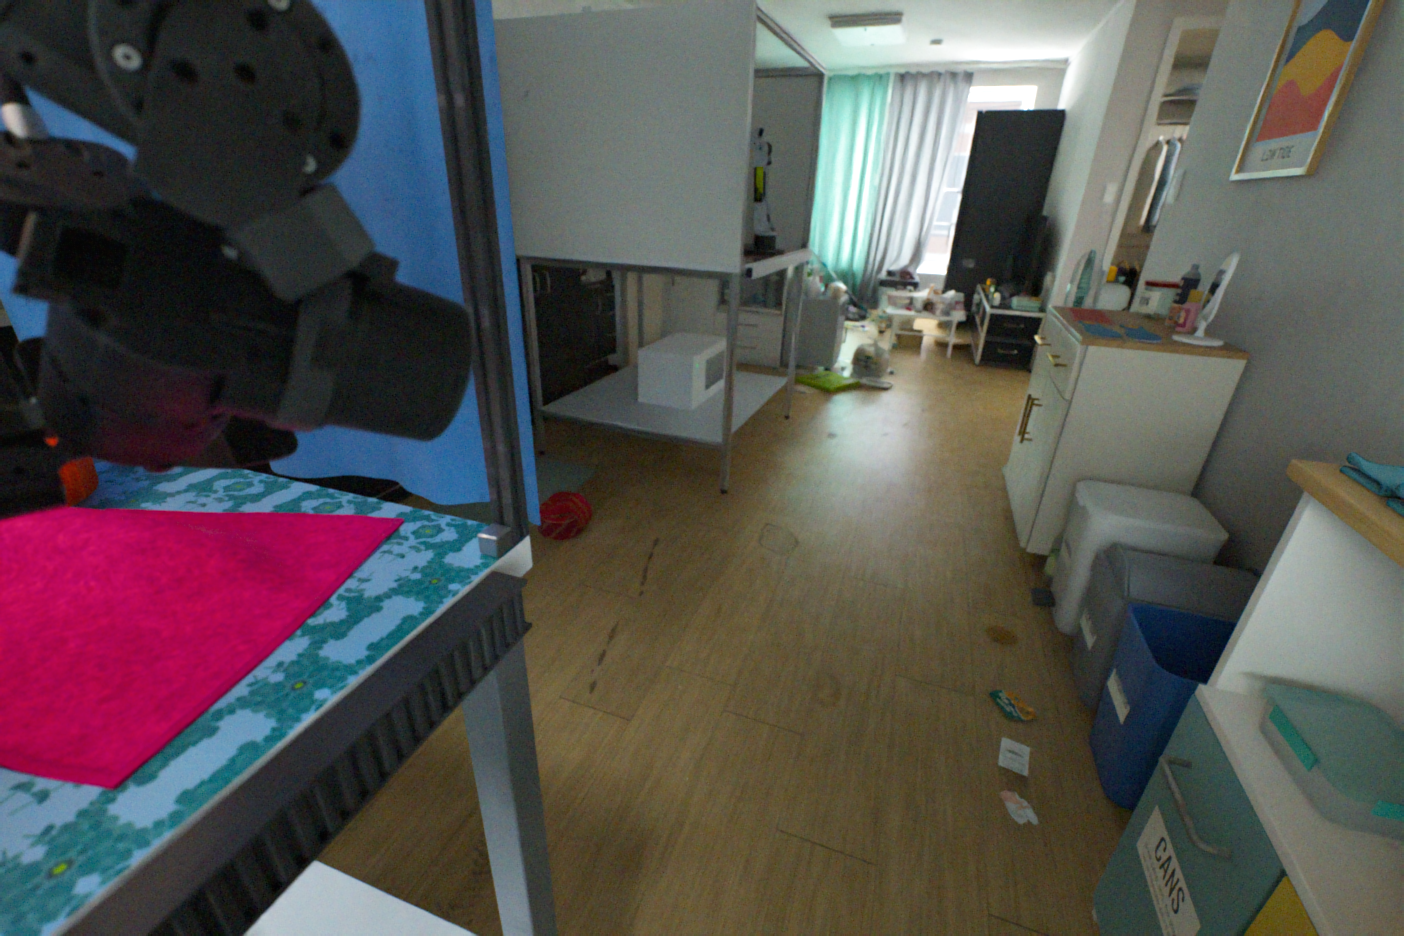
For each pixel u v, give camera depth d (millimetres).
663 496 2428
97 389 191
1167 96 5259
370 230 450
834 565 2010
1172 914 779
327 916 796
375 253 210
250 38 162
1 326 1175
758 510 2345
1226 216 1886
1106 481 1827
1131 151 3708
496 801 564
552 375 3040
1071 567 1675
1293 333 1443
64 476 491
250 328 191
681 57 1892
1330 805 653
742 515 2304
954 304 4547
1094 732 1349
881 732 1386
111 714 310
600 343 3708
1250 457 1525
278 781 284
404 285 234
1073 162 4362
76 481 502
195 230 190
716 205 2023
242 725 309
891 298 4981
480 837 1134
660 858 1108
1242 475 1546
